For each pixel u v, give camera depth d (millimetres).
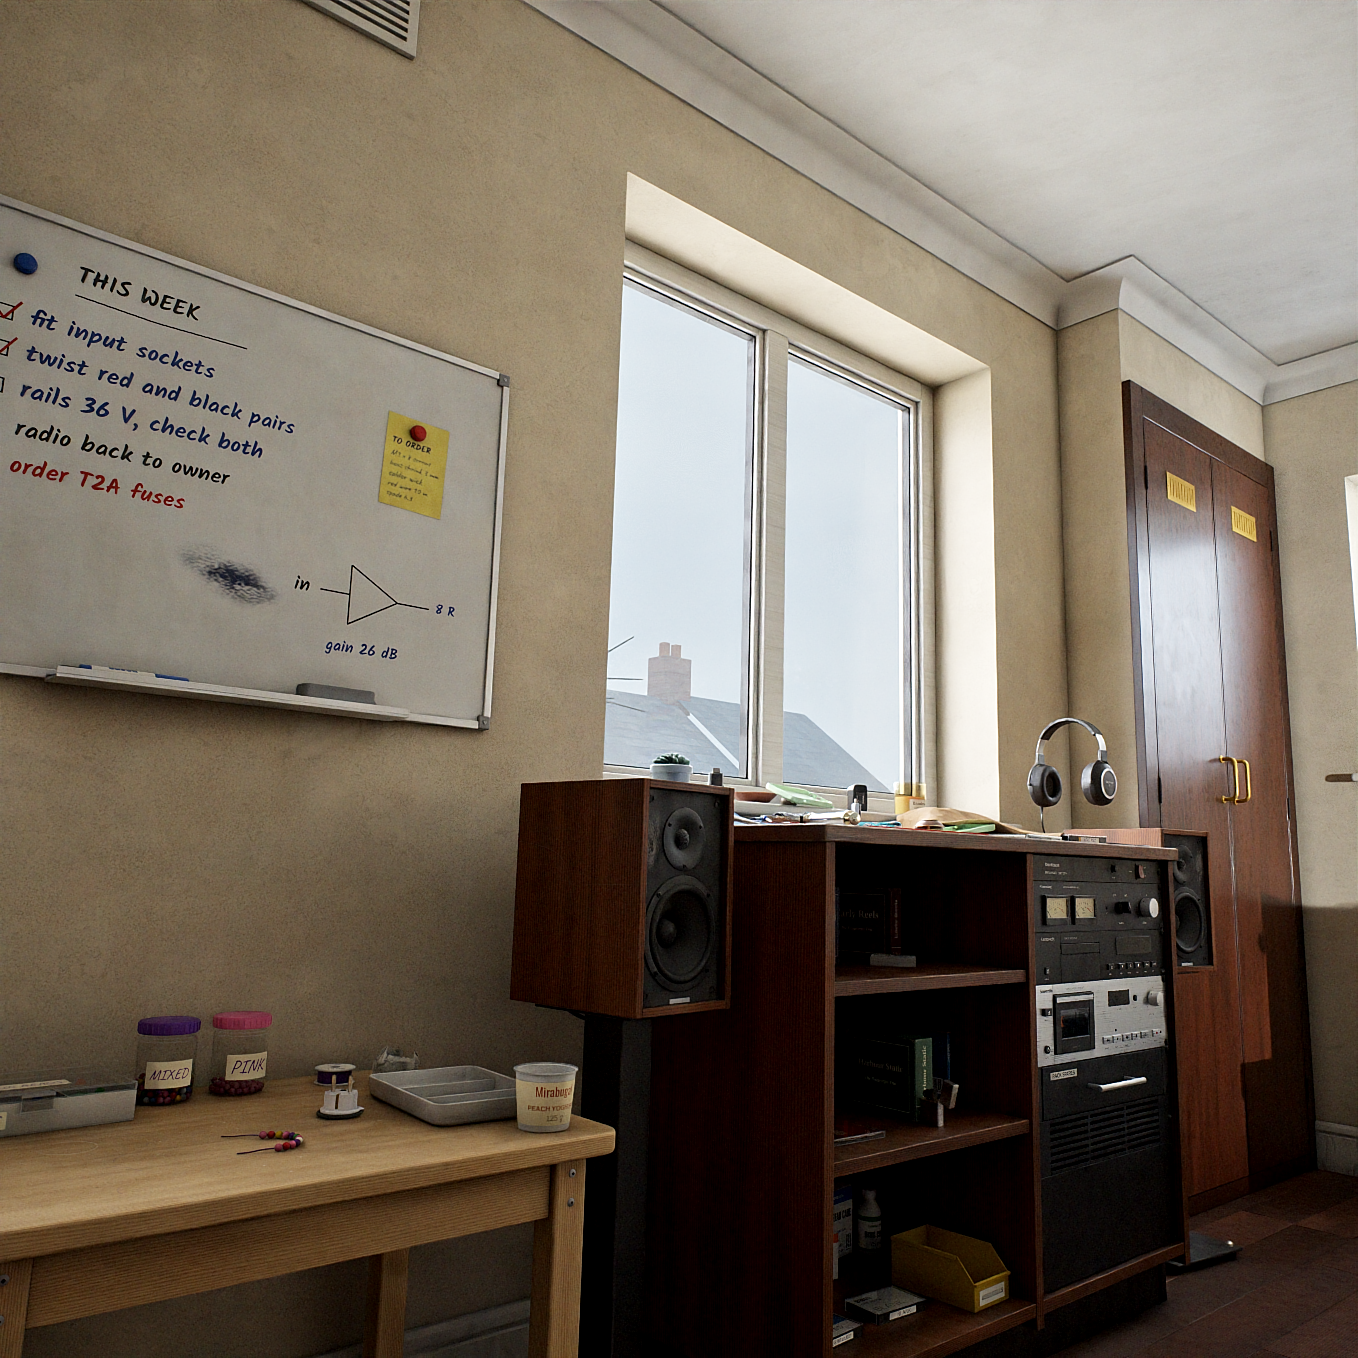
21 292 1402
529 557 1880
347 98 1749
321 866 1586
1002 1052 1891
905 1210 1995
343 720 1632
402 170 1800
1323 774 3318
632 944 1451
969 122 2411
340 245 1713
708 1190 1663
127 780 1431
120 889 1412
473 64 1917
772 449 2578
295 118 1687
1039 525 2973
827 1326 1476
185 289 1537
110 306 1470
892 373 2918
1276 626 3423
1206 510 3179
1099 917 2067
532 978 1570
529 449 1905
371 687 1653
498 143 1933
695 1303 1652
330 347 1670
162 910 1442
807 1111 1540
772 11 2116
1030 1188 1821
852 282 2552
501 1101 1278
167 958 1439
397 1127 1234
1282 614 3461
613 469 2022
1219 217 2729
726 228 2307
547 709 1870
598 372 2024
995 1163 1874
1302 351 3399
